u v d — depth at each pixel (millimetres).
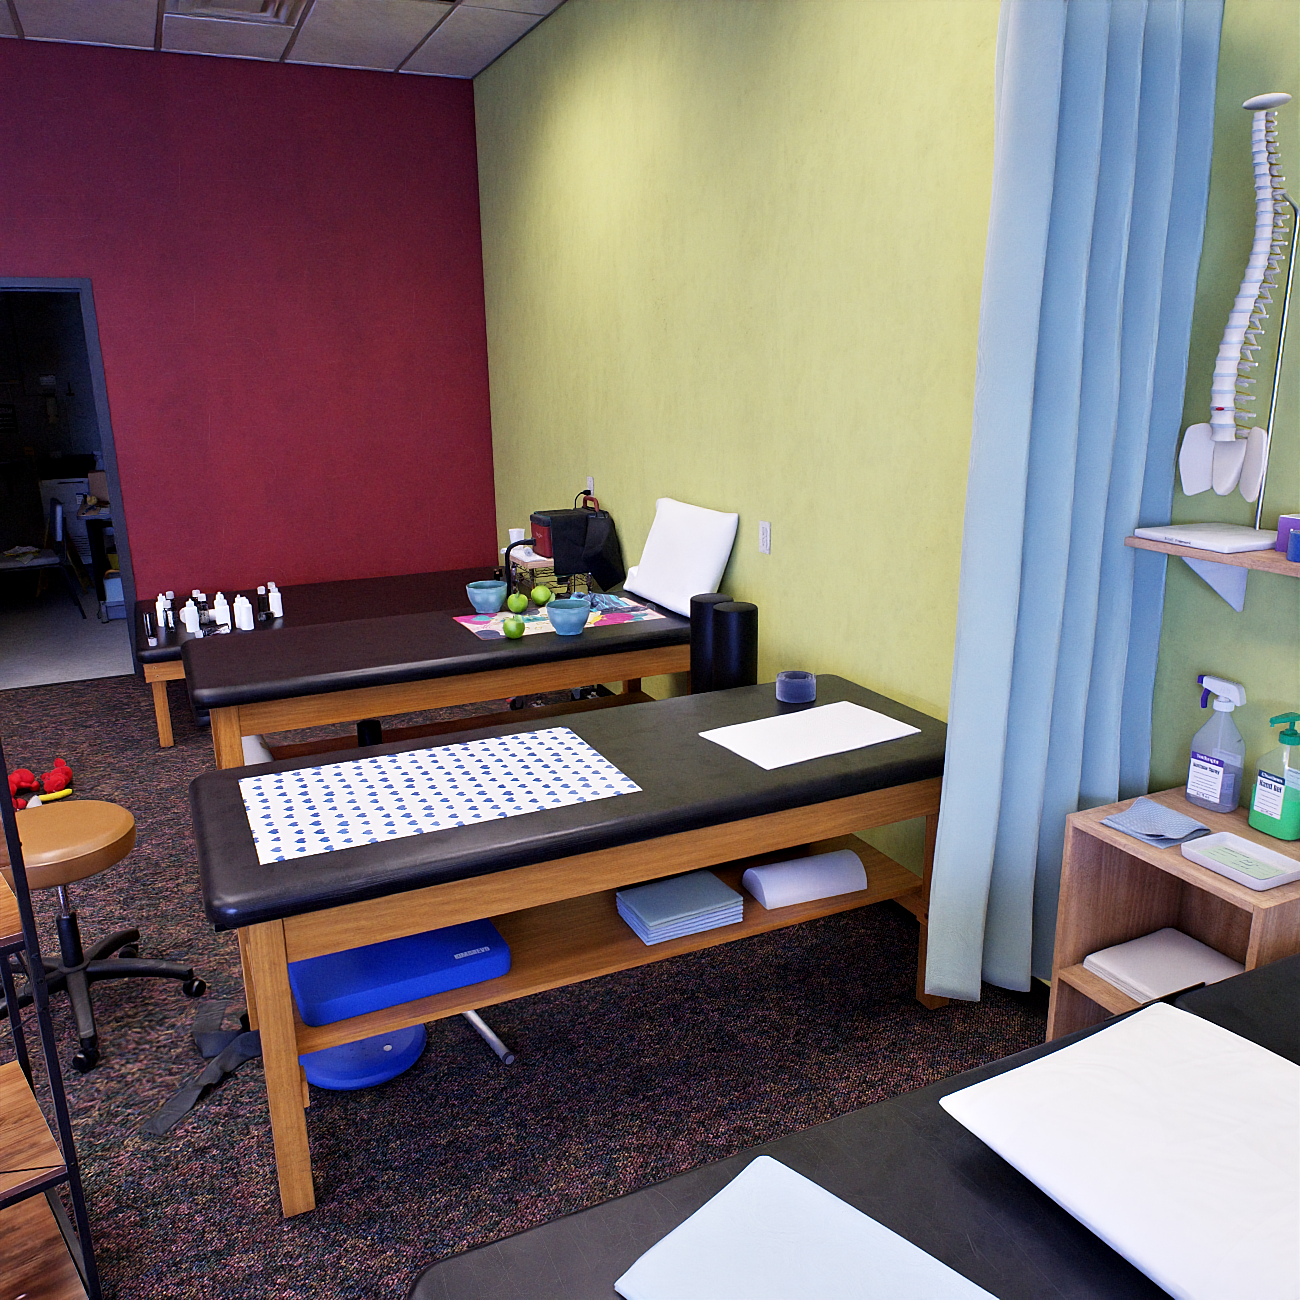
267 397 6137
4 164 5375
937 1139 1365
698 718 2968
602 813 2364
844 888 2880
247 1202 2294
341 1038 2305
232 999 3029
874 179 3085
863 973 3104
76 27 5103
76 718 5476
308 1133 2497
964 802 2273
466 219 6369
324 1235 2204
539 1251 1206
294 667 3533
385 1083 2666
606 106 4636
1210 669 2288
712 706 3068
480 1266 1187
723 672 3604
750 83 3603
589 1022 2897
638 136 4397
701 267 4060
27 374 9613
